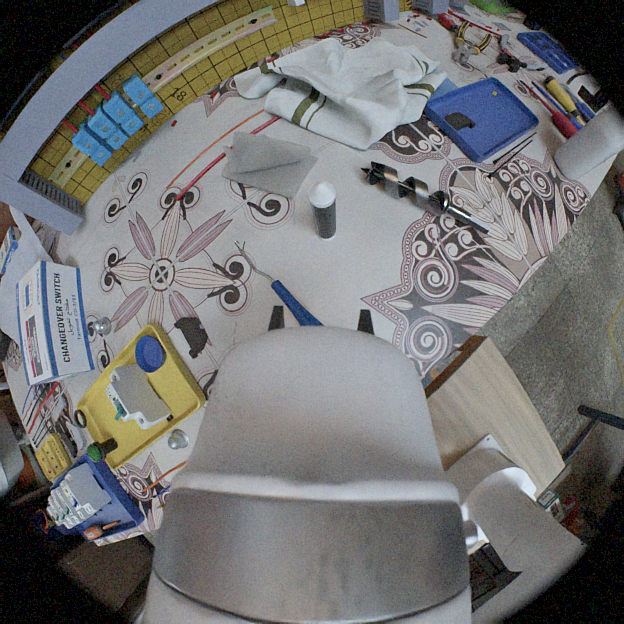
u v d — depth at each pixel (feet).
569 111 0.848
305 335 0.257
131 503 0.970
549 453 1.030
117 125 0.829
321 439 0.171
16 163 0.515
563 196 0.878
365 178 0.969
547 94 0.862
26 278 0.814
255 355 0.247
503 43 0.882
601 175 0.844
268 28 0.877
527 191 0.901
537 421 1.057
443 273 0.927
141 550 3.089
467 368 1.118
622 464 2.624
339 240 0.966
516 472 0.832
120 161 1.078
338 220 0.970
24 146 0.498
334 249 0.966
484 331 3.247
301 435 0.174
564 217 0.876
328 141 0.990
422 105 0.919
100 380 0.992
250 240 0.997
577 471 2.858
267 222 0.994
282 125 1.013
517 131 0.900
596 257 3.048
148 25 0.477
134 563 2.701
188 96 1.025
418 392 0.239
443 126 0.911
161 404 0.953
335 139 0.970
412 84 0.940
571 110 0.826
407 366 0.258
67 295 0.966
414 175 0.952
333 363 0.227
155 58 0.725
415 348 0.924
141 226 1.051
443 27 0.975
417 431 0.196
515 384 1.086
